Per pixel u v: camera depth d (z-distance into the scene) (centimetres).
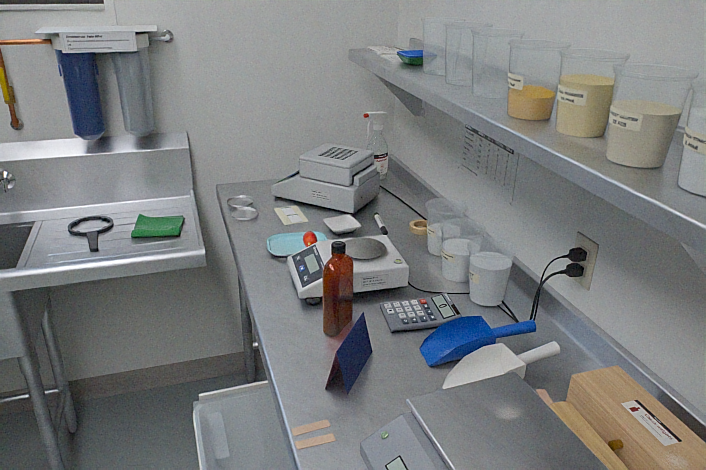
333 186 192.6
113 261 163.4
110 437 222.7
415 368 122.9
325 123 224.2
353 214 194.8
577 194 130.9
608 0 115.3
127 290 227.9
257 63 207.5
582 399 105.2
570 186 132.9
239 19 199.7
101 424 228.7
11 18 180.0
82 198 203.1
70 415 220.3
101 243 179.7
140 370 243.9
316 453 101.6
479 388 101.1
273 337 132.0
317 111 221.3
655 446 92.0
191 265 170.2
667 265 108.8
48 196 199.4
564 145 101.0
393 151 236.5
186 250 169.5
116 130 202.5
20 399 212.3
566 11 127.5
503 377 103.8
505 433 91.6
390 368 122.8
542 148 101.2
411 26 206.0
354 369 118.8
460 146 180.6
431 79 152.2
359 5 209.8
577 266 130.6
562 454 88.0
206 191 221.1
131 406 237.9
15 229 192.4
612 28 115.2
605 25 116.9
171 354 245.5
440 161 196.0
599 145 101.3
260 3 199.6
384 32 216.6
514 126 111.7
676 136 101.0
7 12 179.1
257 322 137.3
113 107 199.2
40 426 184.6
